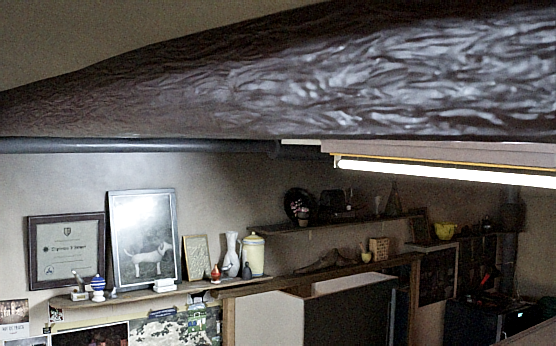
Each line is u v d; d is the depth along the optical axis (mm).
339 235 3570
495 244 4688
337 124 569
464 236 4160
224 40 697
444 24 454
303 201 3351
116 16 782
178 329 2916
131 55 910
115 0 716
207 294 3012
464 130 455
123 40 875
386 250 3714
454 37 447
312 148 3228
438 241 3989
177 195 2883
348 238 3619
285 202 3271
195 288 2738
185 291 2704
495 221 4669
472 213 4448
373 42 515
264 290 3109
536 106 398
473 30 433
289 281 3203
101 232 2623
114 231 2637
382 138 549
